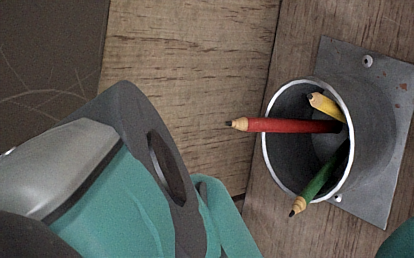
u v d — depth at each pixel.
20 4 0.167
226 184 0.449
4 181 0.053
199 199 0.093
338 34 0.412
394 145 0.387
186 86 0.385
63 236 0.052
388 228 0.398
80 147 0.062
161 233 0.066
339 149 0.387
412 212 0.387
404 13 0.383
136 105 0.082
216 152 0.428
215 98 0.411
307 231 0.435
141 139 0.078
